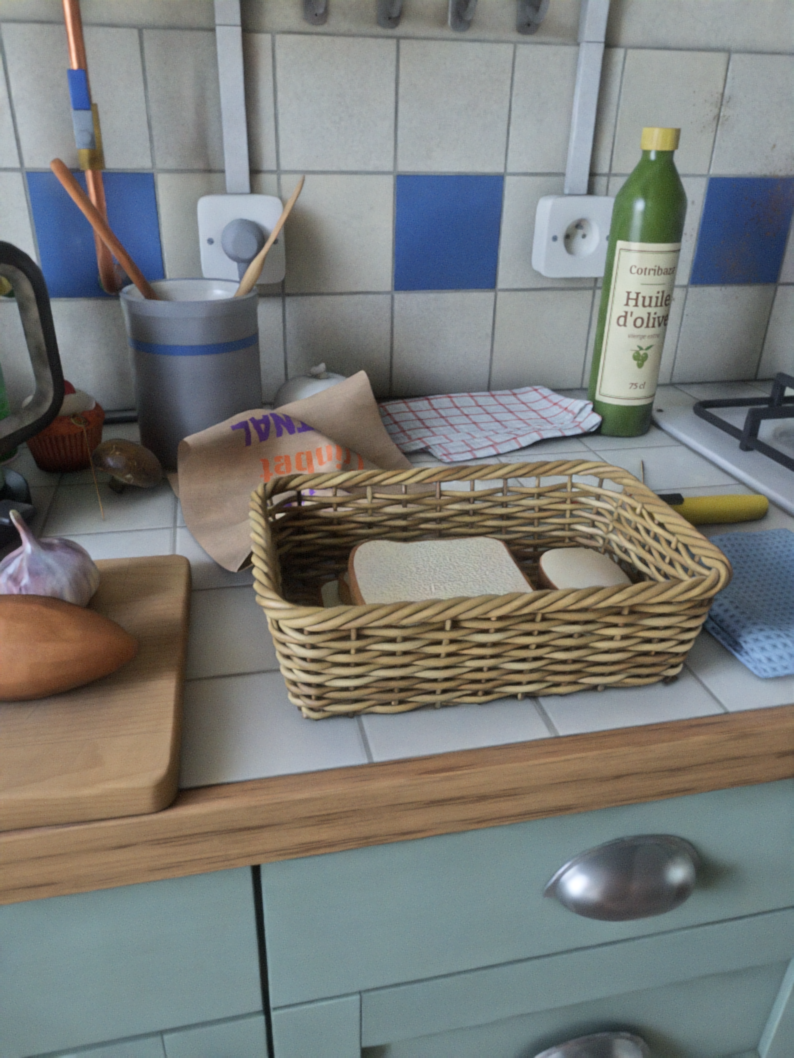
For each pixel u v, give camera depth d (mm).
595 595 400
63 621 400
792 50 859
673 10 816
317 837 397
